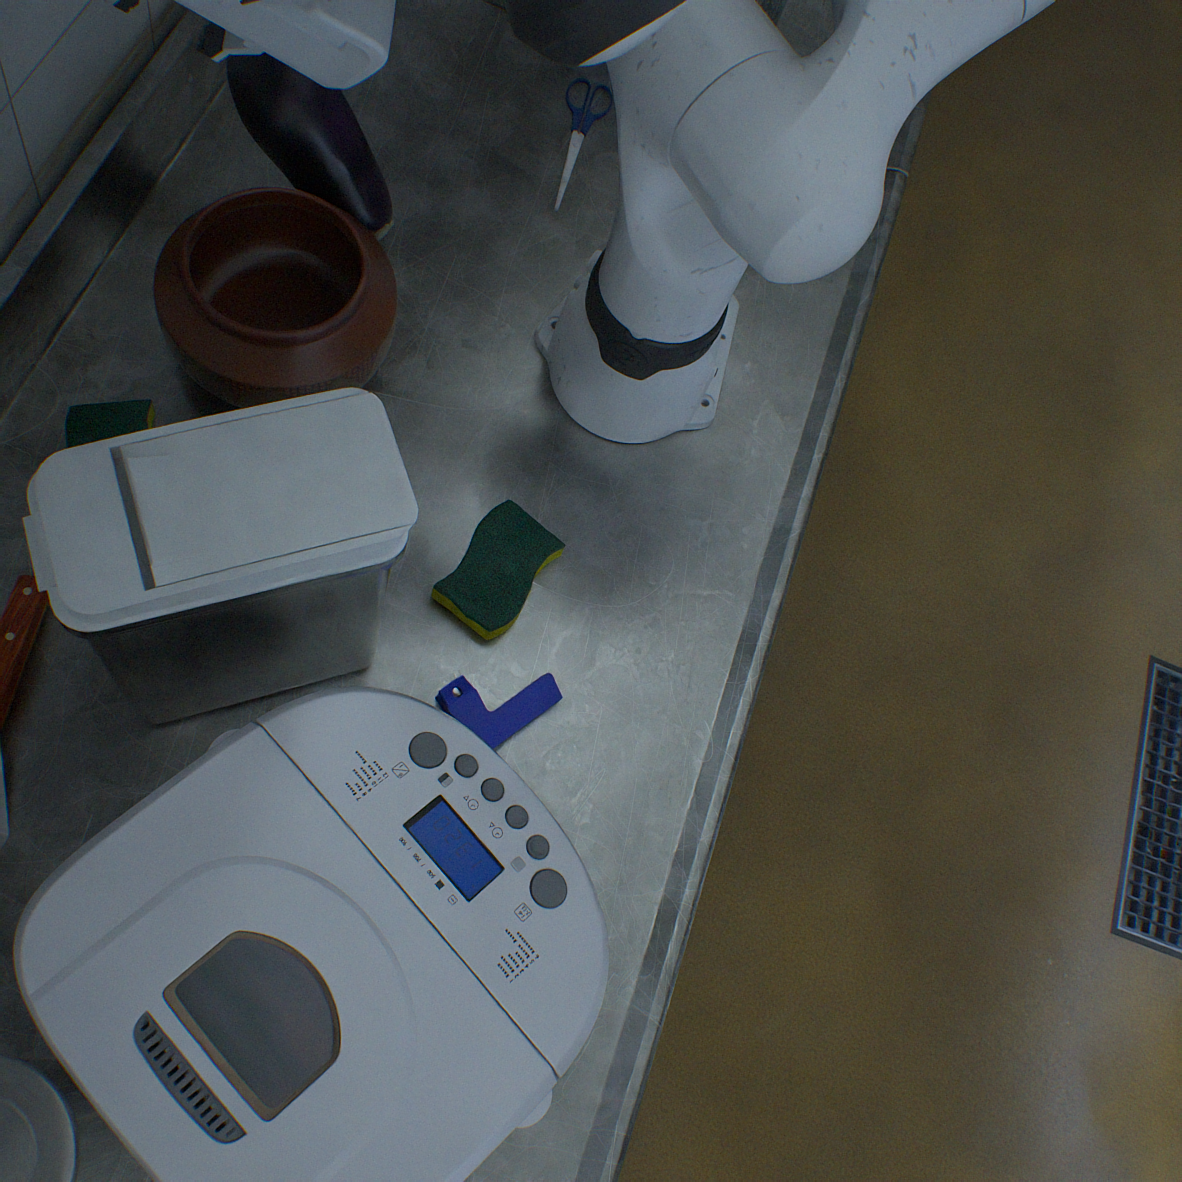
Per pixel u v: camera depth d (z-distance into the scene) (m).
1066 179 2.613
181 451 0.687
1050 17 2.823
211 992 0.556
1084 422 2.362
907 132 1.284
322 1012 0.564
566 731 0.960
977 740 2.049
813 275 0.774
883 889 1.915
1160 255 2.588
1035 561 2.213
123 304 1.021
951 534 2.197
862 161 0.734
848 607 2.095
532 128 1.186
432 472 1.022
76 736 0.881
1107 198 2.619
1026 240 2.515
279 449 0.697
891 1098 1.794
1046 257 2.509
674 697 0.991
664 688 0.992
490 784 0.634
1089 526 2.269
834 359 1.152
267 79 0.959
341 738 0.623
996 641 2.131
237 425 0.698
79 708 0.889
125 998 0.547
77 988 0.544
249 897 0.576
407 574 0.983
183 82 1.040
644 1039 0.878
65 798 0.864
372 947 0.579
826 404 1.127
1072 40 2.807
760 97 0.734
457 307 1.090
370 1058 0.560
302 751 0.614
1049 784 2.046
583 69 1.229
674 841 0.945
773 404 1.122
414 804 0.617
